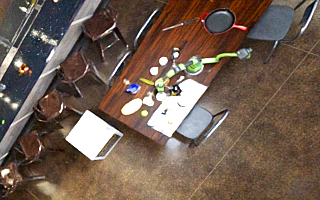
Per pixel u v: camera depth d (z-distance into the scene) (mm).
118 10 4265
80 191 4350
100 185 4207
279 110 3265
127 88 3266
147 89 3159
